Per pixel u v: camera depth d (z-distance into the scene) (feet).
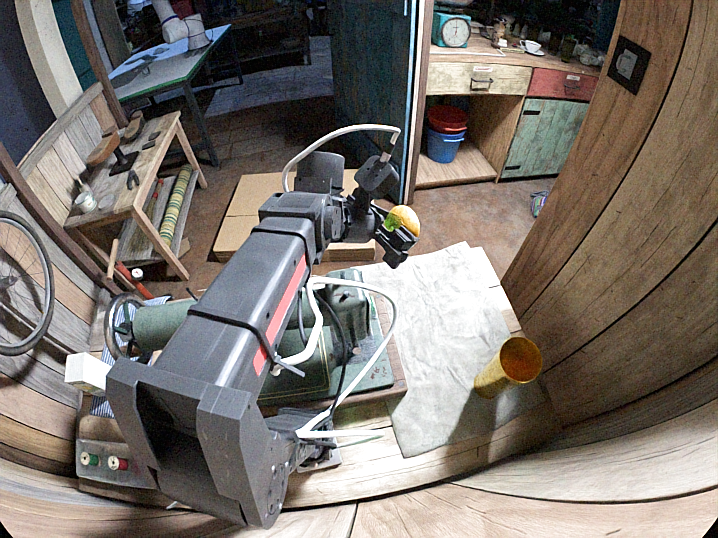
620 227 1.381
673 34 0.645
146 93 5.354
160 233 4.825
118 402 0.395
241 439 0.378
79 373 1.431
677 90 0.774
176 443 0.496
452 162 6.595
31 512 0.354
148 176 4.067
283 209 0.946
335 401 1.269
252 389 0.543
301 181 1.183
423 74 4.017
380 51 4.299
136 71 6.518
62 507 0.625
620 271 1.423
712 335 0.777
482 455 1.507
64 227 3.481
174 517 1.109
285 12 9.682
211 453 0.387
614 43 1.035
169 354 0.479
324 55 12.581
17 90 3.008
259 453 0.441
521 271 2.531
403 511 0.979
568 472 0.699
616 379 1.466
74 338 3.011
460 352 1.908
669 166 0.966
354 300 1.223
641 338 1.272
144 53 8.298
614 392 1.475
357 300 1.223
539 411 1.624
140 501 1.289
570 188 1.754
